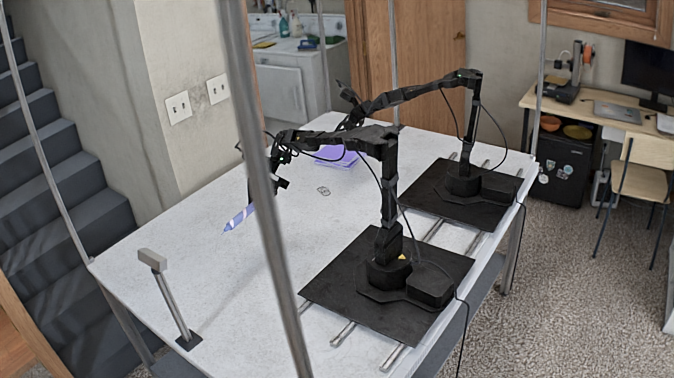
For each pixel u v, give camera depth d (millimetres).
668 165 1909
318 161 1929
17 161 2111
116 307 1545
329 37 3381
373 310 1169
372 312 1163
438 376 1867
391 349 1079
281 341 1132
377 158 1046
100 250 2240
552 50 2863
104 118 2047
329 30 3694
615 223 2616
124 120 1900
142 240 1566
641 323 1881
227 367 1062
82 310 1922
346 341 1117
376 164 1901
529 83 3095
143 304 1273
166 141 1738
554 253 2469
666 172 2670
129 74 1684
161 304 1272
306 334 1148
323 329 1159
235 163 2093
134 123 1846
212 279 1363
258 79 3570
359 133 1067
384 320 1135
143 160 1954
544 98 2626
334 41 3401
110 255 1496
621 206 2763
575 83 2618
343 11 3771
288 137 1242
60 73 2226
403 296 1191
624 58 2445
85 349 1856
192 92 1785
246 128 462
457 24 3015
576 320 2005
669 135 2077
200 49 1758
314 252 1443
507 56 3103
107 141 2150
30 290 1884
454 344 1745
